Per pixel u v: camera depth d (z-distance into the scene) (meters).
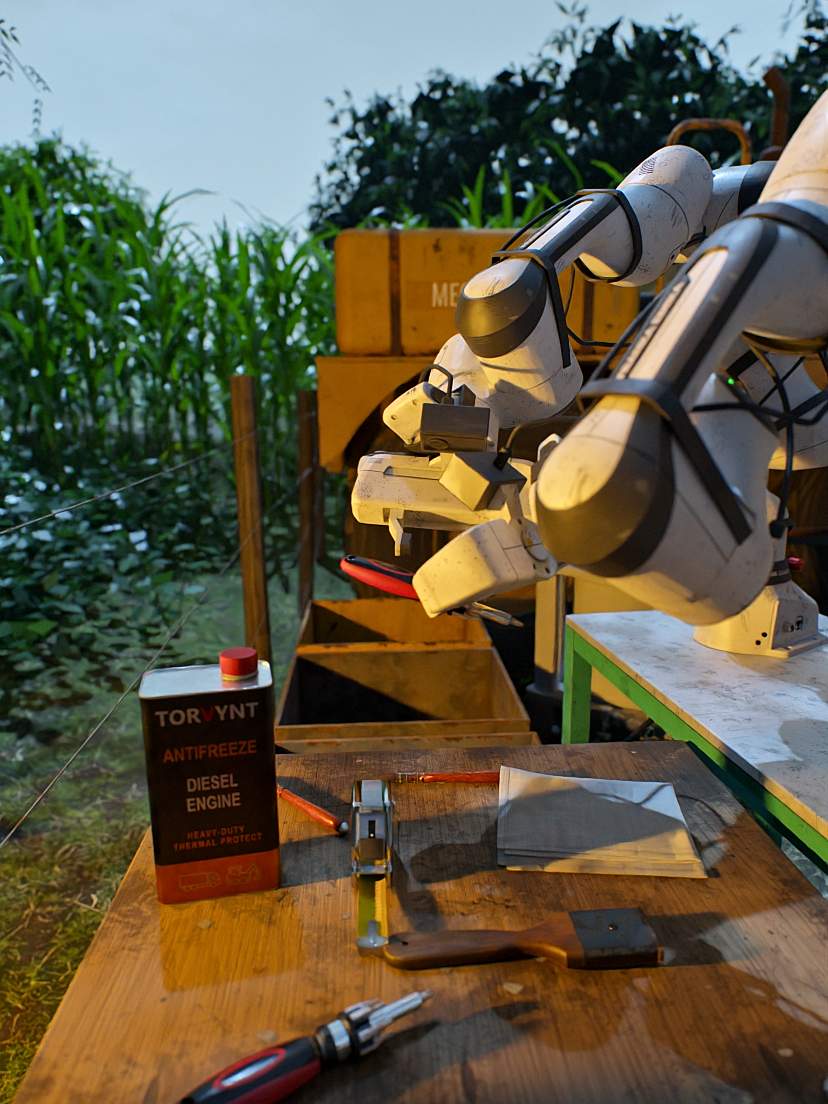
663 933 0.642
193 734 0.657
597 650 1.295
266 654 2.718
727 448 0.543
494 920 0.660
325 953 0.623
